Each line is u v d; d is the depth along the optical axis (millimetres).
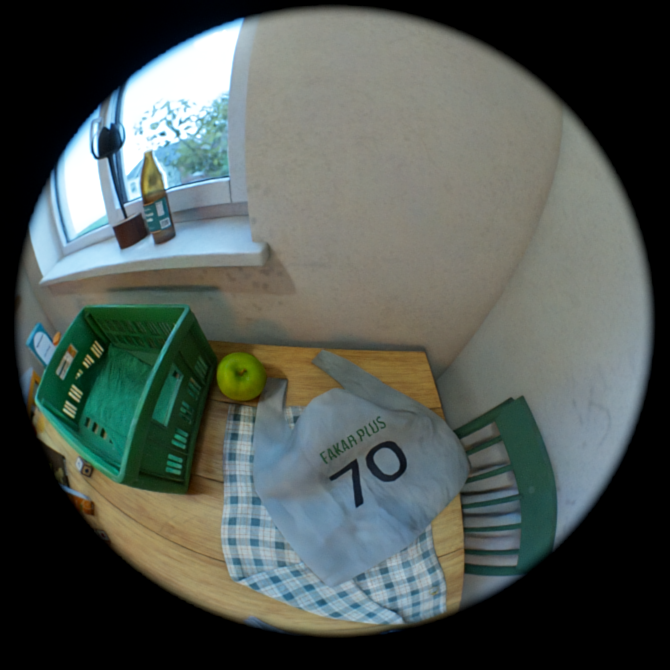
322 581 135
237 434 312
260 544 177
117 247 334
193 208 402
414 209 280
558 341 229
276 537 192
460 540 173
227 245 308
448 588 91
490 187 233
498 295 396
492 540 193
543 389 249
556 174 166
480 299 407
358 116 183
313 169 240
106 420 235
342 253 341
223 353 435
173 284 371
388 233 312
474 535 256
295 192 265
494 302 412
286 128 194
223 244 311
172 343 245
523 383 305
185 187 342
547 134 117
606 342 121
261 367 340
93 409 235
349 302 419
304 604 88
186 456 244
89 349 278
